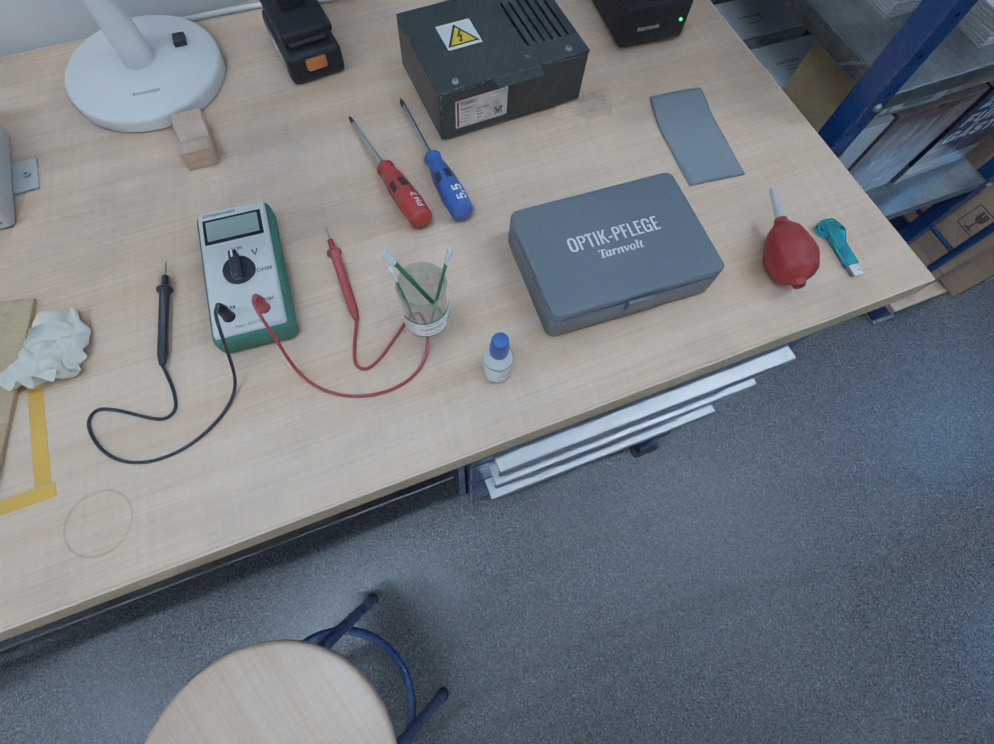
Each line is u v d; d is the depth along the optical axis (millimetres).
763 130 687
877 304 610
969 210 1318
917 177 1127
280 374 546
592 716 1190
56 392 534
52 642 1223
